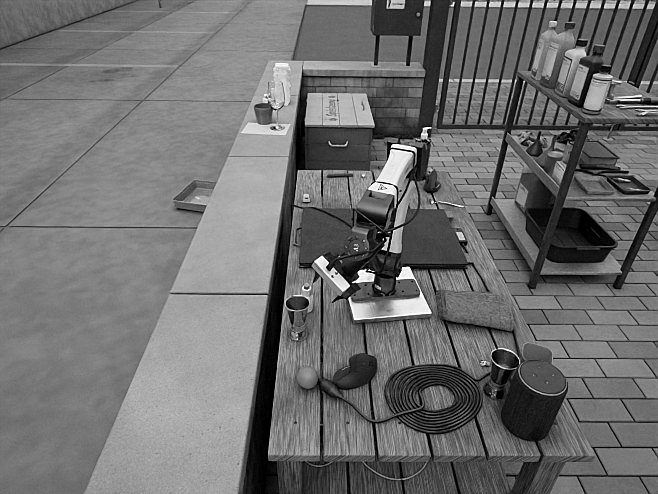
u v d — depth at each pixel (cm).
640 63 367.1
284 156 221.0
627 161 360.8
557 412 93.1
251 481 118.8
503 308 126.3
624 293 226.3
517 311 130.2
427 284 139.9
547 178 212.2
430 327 124.5
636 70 370.0
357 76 368.4
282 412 101.8
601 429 163.4
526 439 96.4
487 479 128.0
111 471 90.7
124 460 92.6
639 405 171.9
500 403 104.4
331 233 159.4
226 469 91.3
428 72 368.7
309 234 158.7
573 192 205.0
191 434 97.6
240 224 168.4
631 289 229.0
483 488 125.9
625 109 190.5
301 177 200.5
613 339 200.1
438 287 138.7
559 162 208.5
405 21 347.4
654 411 169.8
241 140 237.0
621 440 159.8
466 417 100.6
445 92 379.0
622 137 404.5
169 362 113.9
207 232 163.7
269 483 145.8
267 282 140.6
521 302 219.7
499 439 97.0
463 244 156.3
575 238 247.6
